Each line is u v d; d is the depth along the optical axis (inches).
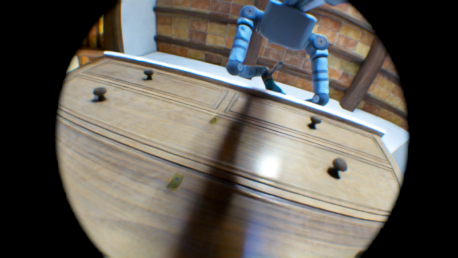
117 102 15.29
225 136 14.42
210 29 85.06
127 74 20.63
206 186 10.22
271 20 23.14
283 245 8.19
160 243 7.19
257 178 11.48
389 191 12.69
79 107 13.53
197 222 8.39
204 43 90.68
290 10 21.61
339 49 74.92
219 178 11.05
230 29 82.87
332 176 13.02
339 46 74.24
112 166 9.82
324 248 8.28
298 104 21.89
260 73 33.10
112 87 17.36
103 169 9.48
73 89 15.67
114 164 9.97
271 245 8.11
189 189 9.82
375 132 21.12
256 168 12.20
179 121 14.82
